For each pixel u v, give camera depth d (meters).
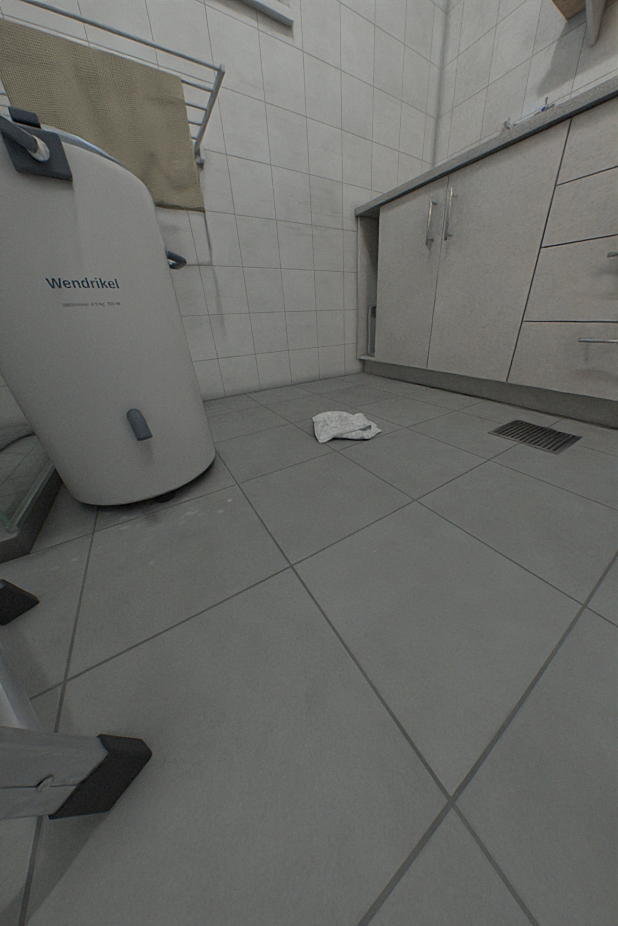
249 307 1.327
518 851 0.187
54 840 0.198
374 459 0.745
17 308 0.376
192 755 0.241
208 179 1.056
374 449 0.800
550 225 0.816
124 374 0.467
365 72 1.201
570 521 0.494
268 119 1.083
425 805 0.209
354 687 0.285
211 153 1.030
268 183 1.170
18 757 0.153
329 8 1.045
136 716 0.267
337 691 0.283
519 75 1.148
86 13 0.754
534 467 0.671
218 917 0.169
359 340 1.738
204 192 1.066
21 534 0.469
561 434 0.835
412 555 0.444
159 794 0.219
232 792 0.220
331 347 1.667
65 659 0.317
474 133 1.353
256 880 0.181
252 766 0.234
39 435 0.491
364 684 0.287
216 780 0.226
